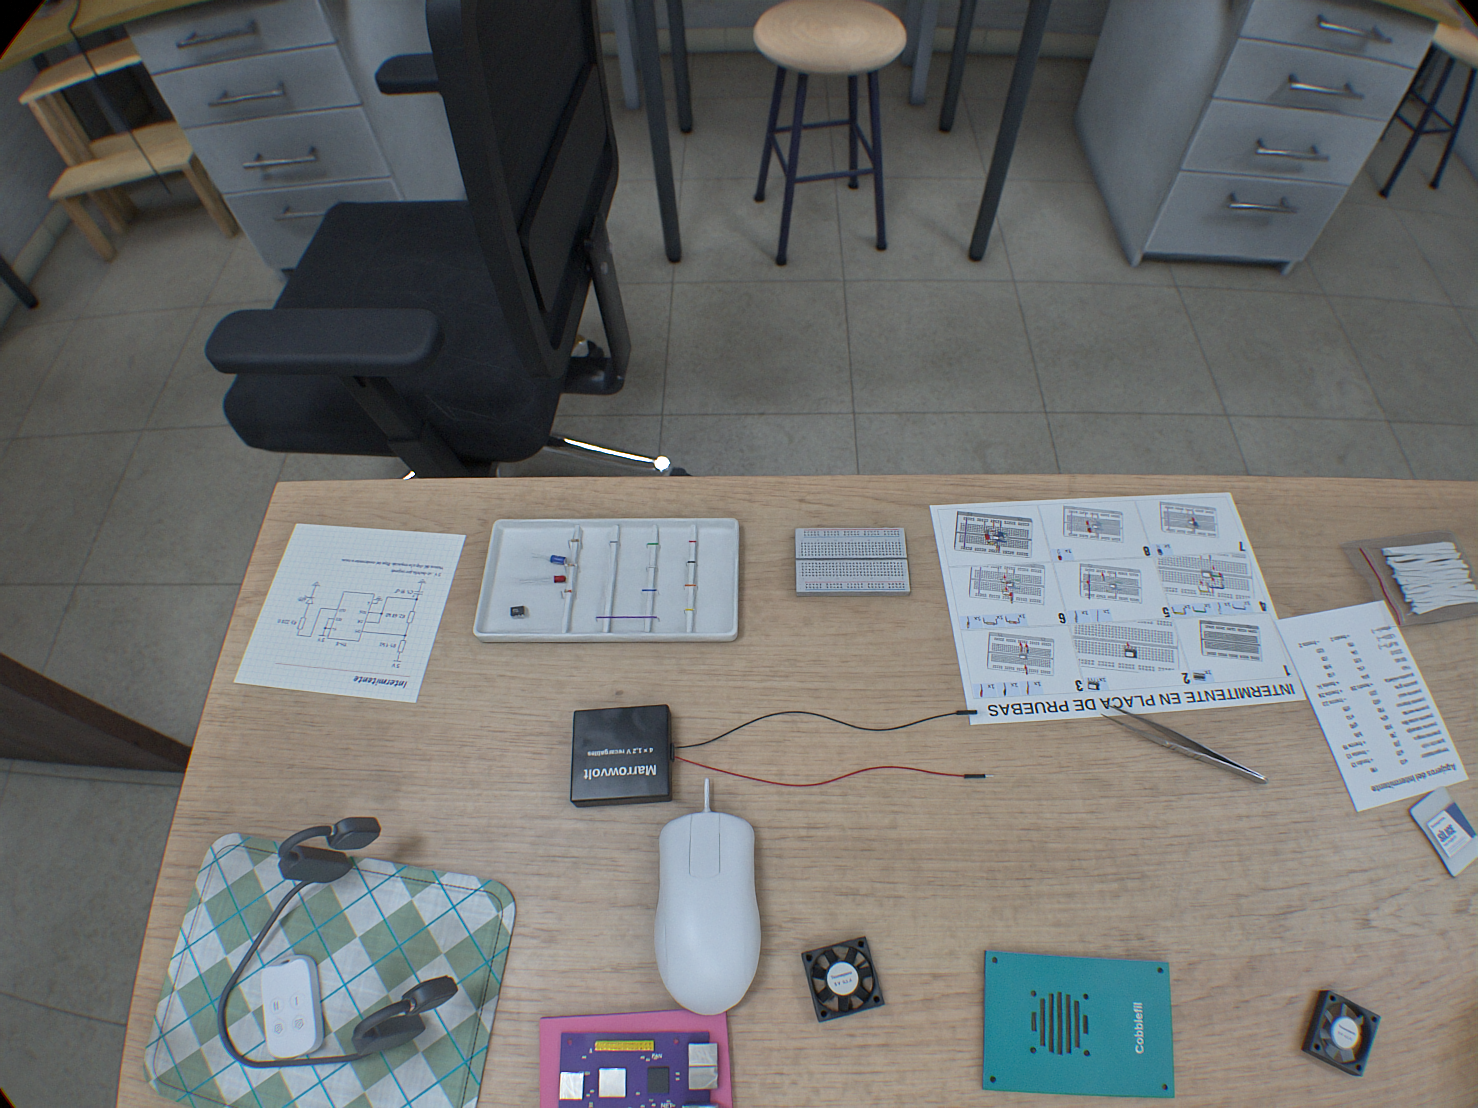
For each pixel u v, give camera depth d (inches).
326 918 18.54
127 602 56.46
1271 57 51.69
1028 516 23.82
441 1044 17.19
